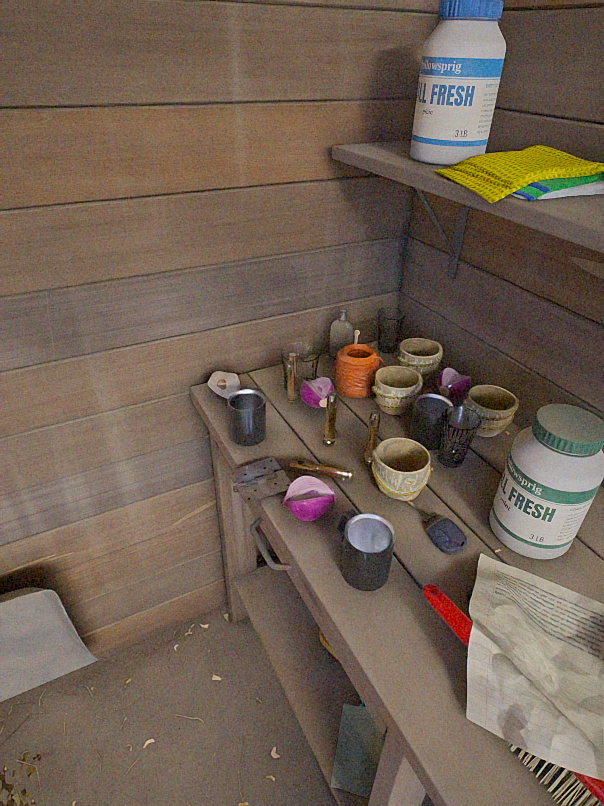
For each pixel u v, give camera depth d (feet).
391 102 3.369
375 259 3.982
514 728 1.788
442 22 2.513
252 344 3.853
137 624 4.912
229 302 3.582
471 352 3.698
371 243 3.885
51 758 4.254
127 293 3.214
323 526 2.691
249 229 3.368
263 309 3.742
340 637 2.229
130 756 4.278
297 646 4.340
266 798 4.062
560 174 2.209
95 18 2.451
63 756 4.267
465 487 2.952
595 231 1.872
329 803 4.044
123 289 3.189
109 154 2.770
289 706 4.627
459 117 2.601
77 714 4.534
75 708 4.574
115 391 3.524
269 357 3.991
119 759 4.259
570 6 2.501
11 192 2.653
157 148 2.864
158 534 4.419
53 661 4.284
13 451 3.401
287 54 2.927
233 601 5.073
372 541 2.483
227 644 5.088
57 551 4.004
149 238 3.099
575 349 2.940
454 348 3.847
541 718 1.749
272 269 3.605
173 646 5.059
